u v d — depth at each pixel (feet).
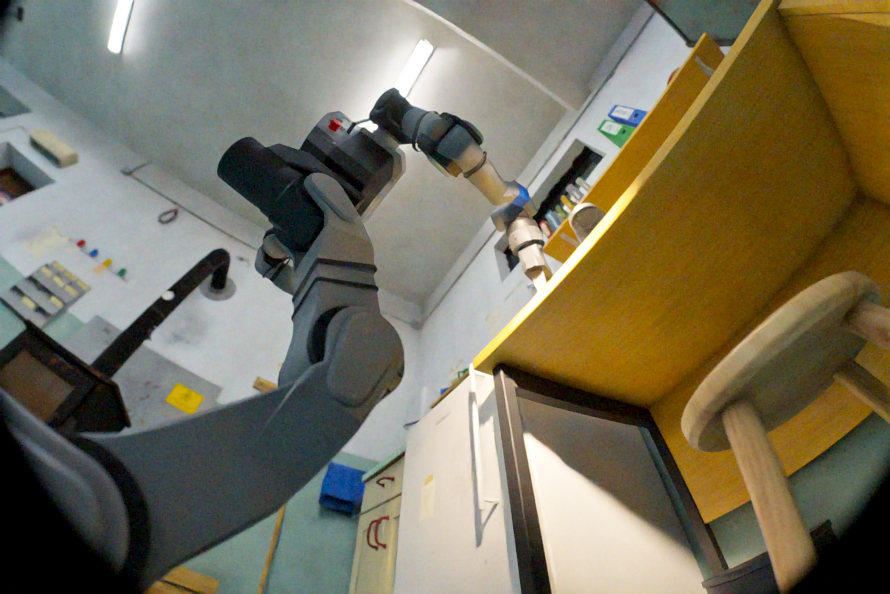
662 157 1.435
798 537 0.342
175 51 7.053
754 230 1.637
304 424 0.831
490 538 1.354
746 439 0.624
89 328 4.044
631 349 2.039
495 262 7.756
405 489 2.383
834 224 1.659
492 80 8.040
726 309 1.937
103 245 5.489
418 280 10.807
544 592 0.825
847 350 0.731
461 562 1.377
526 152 8.945
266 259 2.471
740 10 2.927
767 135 1.363
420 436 2.720
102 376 2.442
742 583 0.685
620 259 1.676
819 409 1.267
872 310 0.540
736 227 1.619
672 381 2.294
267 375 6.077
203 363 5.340
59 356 2.212
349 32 7.337
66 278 4.309
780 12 1.047
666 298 1.835
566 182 7.596
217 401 4.938
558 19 7.344
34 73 6.395
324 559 3.669
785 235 1.671
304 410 0.855
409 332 9.911
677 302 1.860
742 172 1.460
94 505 0.290
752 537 1.215
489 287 7.340
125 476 0.413
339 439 0.860
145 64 7.079
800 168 1.452
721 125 1.343
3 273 3.220
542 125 8.607
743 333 2.052
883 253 1.261
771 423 0.908
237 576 2.747
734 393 0.716
